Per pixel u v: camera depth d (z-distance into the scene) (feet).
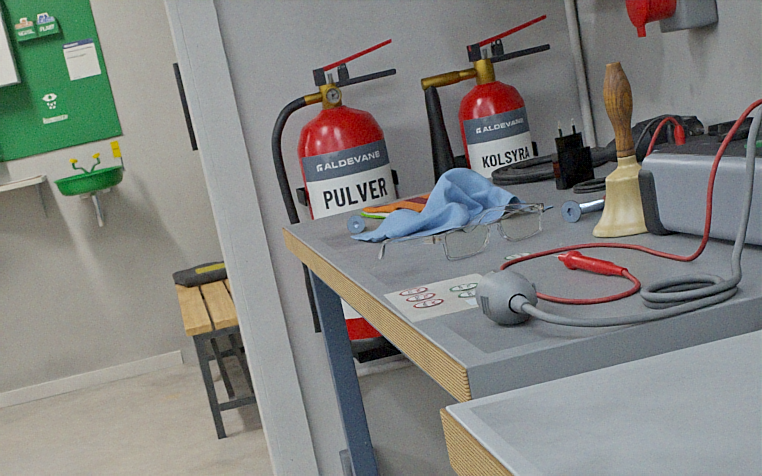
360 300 4.172
